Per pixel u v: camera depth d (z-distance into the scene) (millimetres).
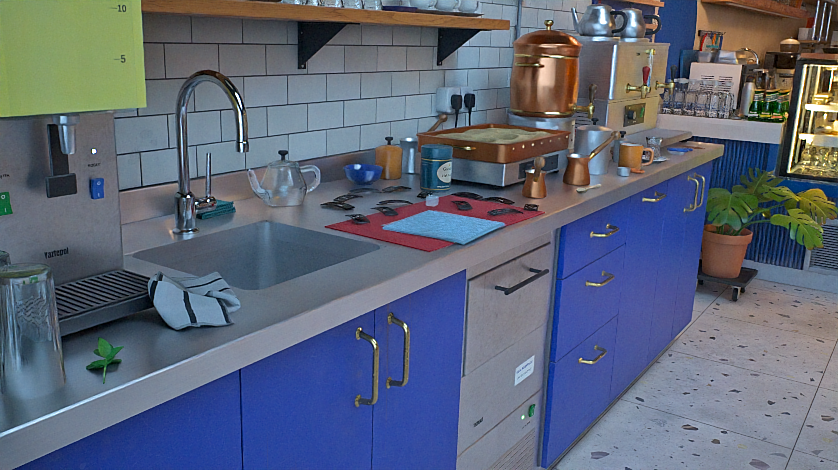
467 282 1679
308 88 2015
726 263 4025
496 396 1899
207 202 1584
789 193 3864
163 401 942
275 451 1197
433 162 2026
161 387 936
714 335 3557
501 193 2058
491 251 1606
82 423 851
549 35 2513
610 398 2620
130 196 1609
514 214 1804
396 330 1428
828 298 4136
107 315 1033
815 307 3986
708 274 4099
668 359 3270
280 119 1948
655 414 2782
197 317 1068
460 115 2675
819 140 4277
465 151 2119
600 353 2448
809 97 4700
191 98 1707
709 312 3860
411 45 2365
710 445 2579
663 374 3120
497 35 2795
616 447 2547
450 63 2565
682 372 3145
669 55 4557
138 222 1630
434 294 1521
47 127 1026
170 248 1484
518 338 1940
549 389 2160
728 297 4099
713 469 2434
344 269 1352
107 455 935
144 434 977
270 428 1178
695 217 3181
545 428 2192
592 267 2251
